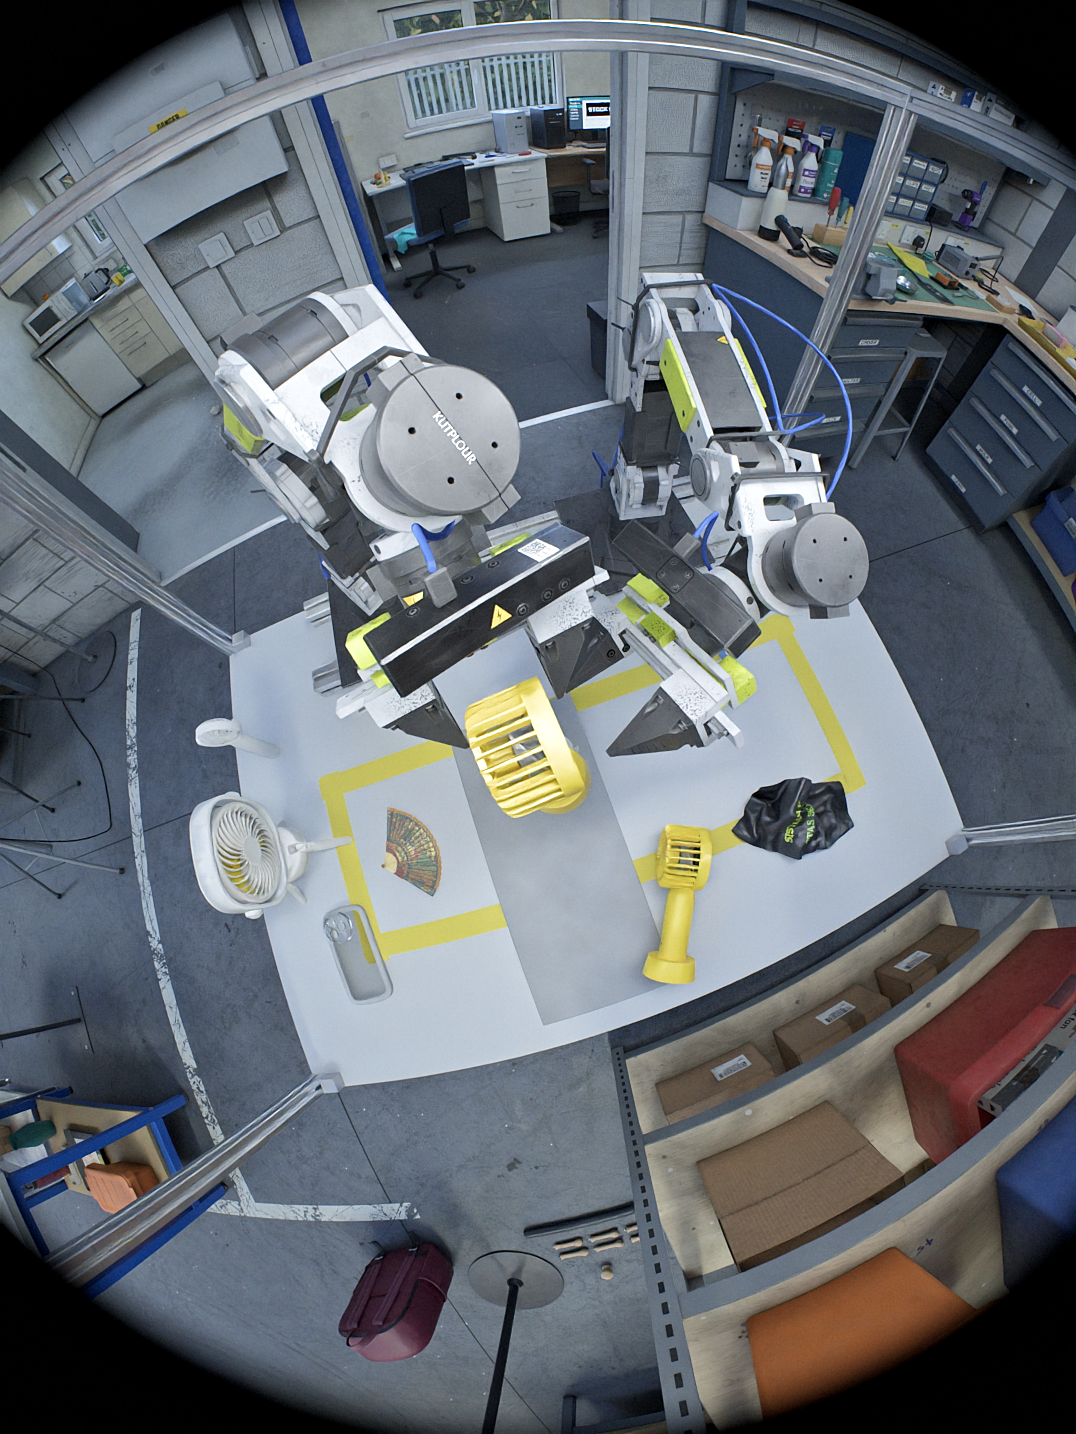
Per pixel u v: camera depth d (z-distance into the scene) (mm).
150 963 1262
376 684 283
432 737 318
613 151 889
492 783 299
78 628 1713
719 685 298
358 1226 921
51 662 1773
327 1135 1055
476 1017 598
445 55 154
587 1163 1005
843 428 1429
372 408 180
